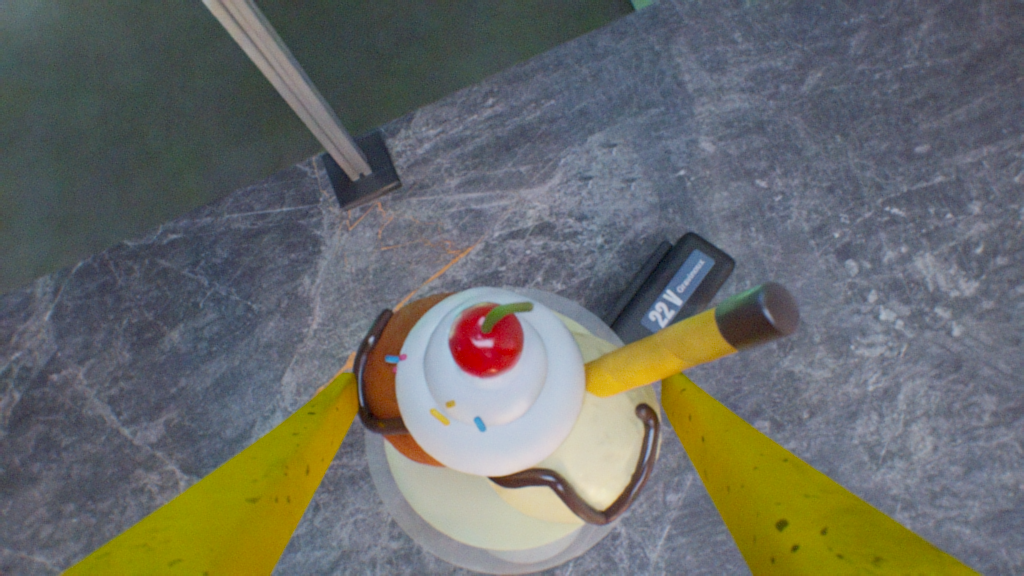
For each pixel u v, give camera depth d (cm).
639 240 56.3
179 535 8.9
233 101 167.7
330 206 60.7
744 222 55.6
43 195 167.0
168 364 58.4
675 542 49.5
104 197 164.6
